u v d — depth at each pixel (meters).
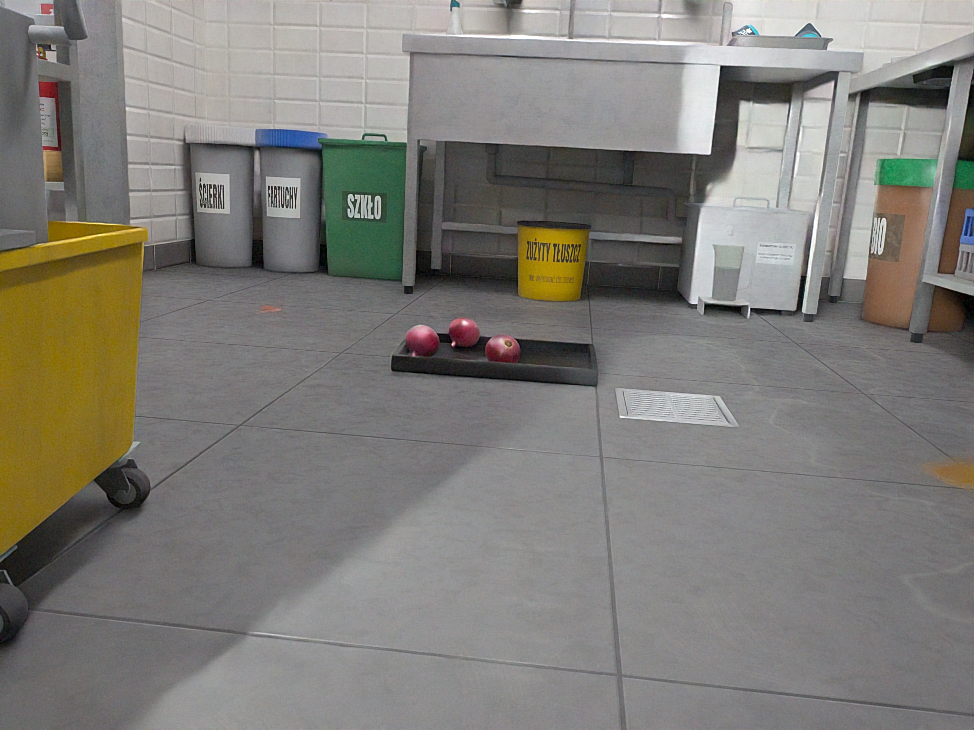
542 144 2.778
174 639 0.749
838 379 1.972
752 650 0.784
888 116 3.275
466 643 0.769
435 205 3.472
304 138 3.240
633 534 1.030
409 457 1.263
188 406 1.461
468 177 3.505
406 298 2.860
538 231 2.933
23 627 0.754
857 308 3.262
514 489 1.157
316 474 1.171
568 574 0.916
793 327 2.706
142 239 0.949
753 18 3.252
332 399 1.557
